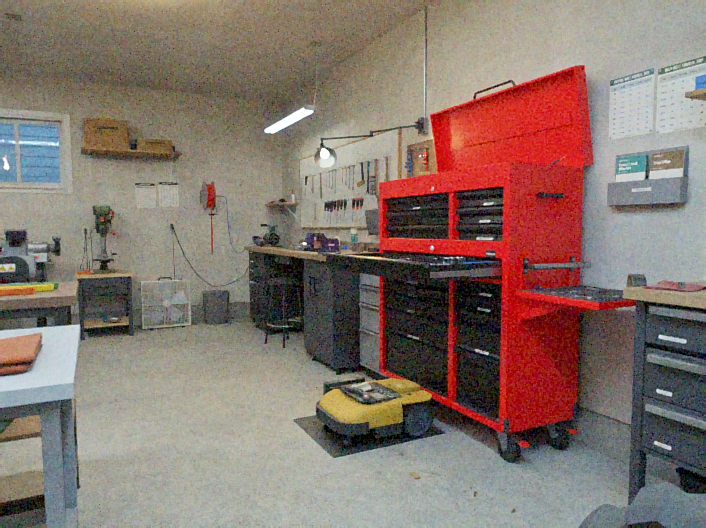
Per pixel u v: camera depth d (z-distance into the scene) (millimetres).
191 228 6176
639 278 2061
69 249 5620
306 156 5867
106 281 5307
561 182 2449
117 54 4699
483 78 3221
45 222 5502
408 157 3962
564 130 2639
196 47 4529
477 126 3189
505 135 2988
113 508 2091
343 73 4949
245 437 2792
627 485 2252
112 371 4098
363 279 3833
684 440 1758
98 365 4280
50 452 1123
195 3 3643
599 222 2529
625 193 2344
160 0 3591
